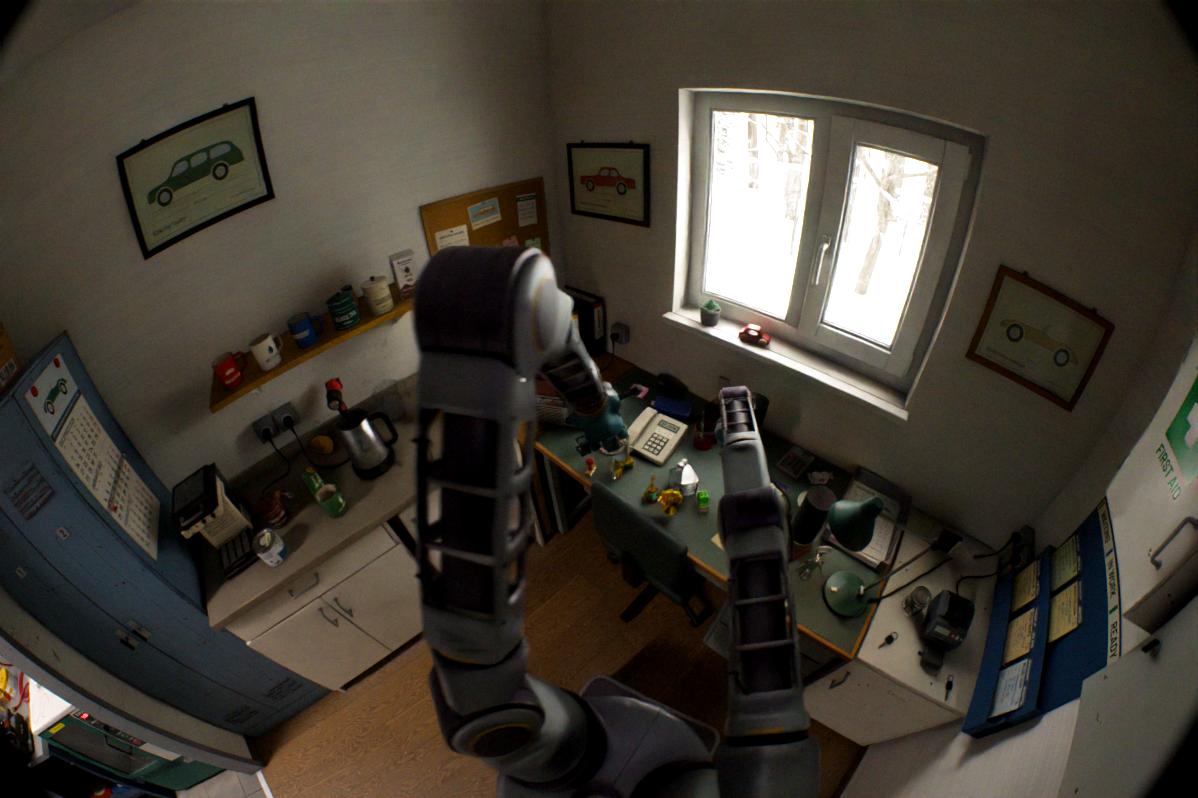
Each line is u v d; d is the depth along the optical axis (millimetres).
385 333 1464
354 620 1167
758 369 1477
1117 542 269
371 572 1166
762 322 1482
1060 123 371
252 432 1151
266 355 913
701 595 1707
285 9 625
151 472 816
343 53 858
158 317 754
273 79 739
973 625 744
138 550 557
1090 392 547
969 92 530
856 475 1295
